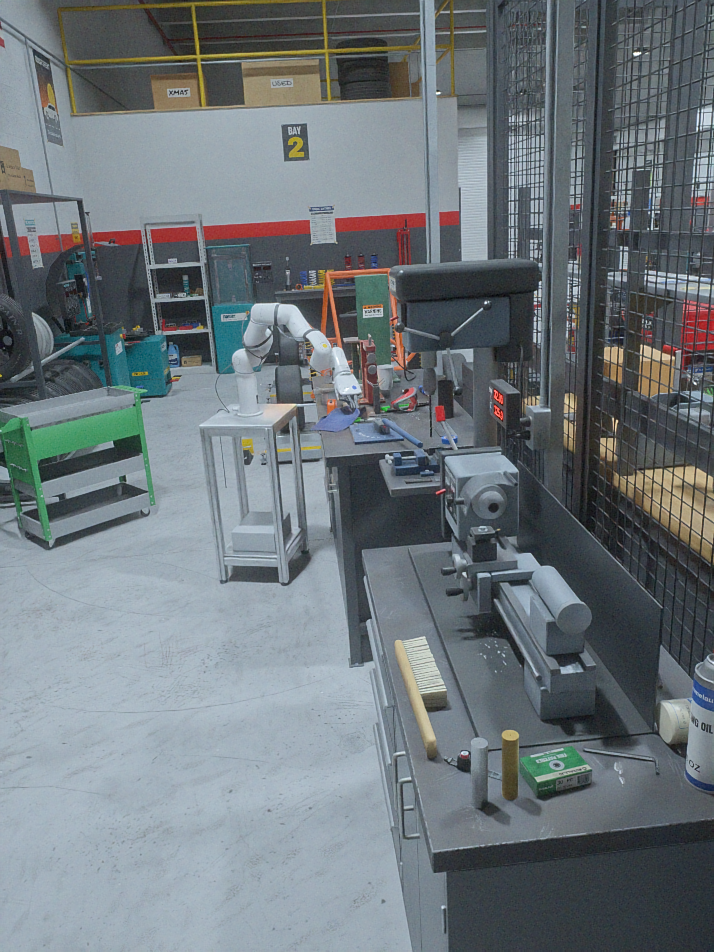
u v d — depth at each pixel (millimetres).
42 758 2640
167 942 1932
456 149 9244
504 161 3025
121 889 2096
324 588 3737
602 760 1268
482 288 2181
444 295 2181
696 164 1625
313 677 3015
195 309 9539
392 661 1584
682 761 1255
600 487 2548
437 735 1352
